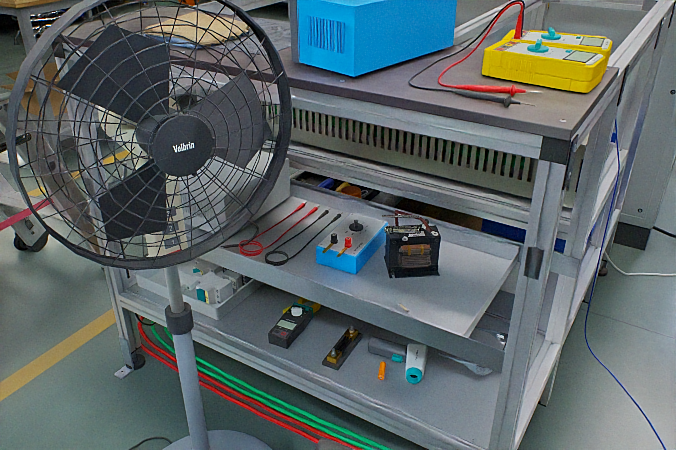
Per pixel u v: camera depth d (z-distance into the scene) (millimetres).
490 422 1334
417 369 1423
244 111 1031
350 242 1460
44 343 1993
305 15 1083
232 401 1765
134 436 1664
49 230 879
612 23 2180
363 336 1581
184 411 1741
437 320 1308
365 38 1044
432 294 1388
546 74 1013
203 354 1946
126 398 1784
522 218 1462
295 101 1110
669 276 2318
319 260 1488
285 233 1623
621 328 2055
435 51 1236
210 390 1811
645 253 2458
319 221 1679
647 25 1559
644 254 2451
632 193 2398
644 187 2364
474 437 1299
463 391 1414
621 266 2377
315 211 1728
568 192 1441
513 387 1128
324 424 1692
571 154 894
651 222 2408
